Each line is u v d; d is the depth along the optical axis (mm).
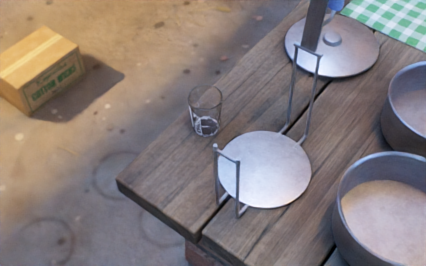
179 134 627
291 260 520
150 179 587
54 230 1379
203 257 643
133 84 1718
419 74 624
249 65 700
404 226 526
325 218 549
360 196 550
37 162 1524
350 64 680
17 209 1424
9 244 1357
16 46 1657
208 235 540
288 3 1968
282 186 571
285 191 567
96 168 1504
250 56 712
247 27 1886
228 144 610
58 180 1481
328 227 542
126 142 1562
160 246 1340
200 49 1818
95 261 1319
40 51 1639
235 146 608
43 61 1609
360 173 541
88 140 1572
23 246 1352
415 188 555
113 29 1901
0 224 1395
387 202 545
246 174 583
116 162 1516
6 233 1377
